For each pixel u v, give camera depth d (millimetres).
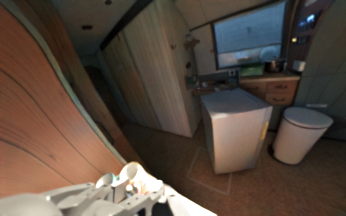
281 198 624
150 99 1719
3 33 167
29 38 188
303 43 672
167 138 1800
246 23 1061
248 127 668
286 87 844
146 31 1065
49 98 229
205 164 1159
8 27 170
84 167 303
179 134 1790
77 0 596
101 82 2240
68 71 497
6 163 171
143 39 1147
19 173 182
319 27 568
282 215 554
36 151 202
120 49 1433
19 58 179
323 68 641
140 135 2122
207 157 1237
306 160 767
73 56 510
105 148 372
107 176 333
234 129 687
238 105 706
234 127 678
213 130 706
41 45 205
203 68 1679
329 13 533
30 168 193
